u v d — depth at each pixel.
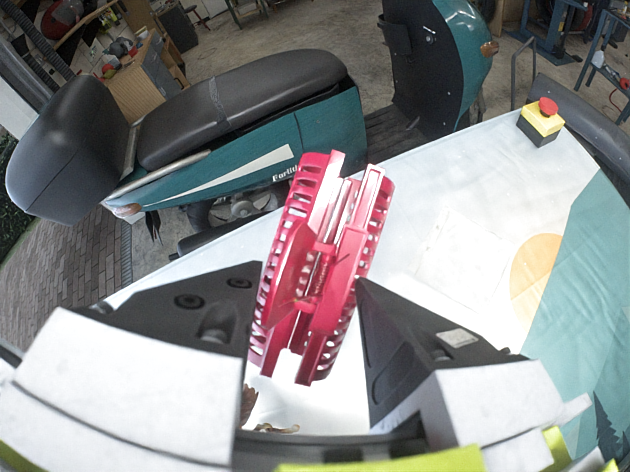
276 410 0.318
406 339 0.066
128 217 1.622
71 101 0.438
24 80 0.611
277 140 0.713
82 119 0.460
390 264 0.369
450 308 0.323
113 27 1.719
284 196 1.121
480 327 0.302
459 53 0.601
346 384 0.315
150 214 0.895
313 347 0.114
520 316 0.290
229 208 1.116
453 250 0.350
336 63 0.681
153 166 0.650
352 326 0.346
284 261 0.082
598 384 0.204
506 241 0.330
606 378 0.202
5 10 0.331
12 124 0.691
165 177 0.682
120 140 0.650
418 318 0.081
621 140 0.609
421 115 1.062
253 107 0.632
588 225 0.302
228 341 0.057
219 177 0.729
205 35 3.162
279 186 1.059
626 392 0.173
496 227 0.350
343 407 0.303
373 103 1.601
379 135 1.136
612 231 0.281
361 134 0.858
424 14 0.590
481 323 0.304
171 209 1.627
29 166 0.387
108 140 0.576
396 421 0.058
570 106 0.755
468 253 0.342
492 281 0.314
